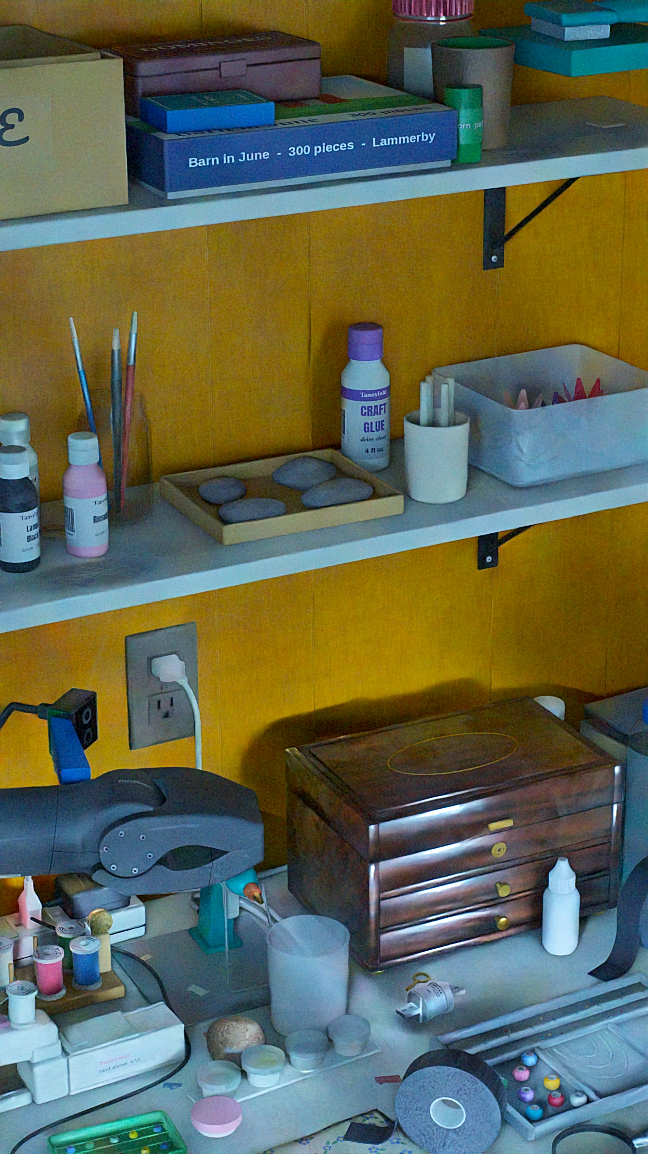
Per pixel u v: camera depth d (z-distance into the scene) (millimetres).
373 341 2070
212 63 1864
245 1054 1942
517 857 2107
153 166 1794
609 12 1983
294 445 2150
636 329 2294
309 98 1919
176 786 1731
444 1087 1813
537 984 2073
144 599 1870
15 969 2081
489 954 2121
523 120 2072
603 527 2355
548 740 2167
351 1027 1982
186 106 1801
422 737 2175
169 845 1696
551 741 2165
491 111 1932
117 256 2004
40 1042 1894
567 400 2282
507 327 2220
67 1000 2034
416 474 2023
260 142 1806
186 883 1709
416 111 1869
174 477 2054
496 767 2116
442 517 2000
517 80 2136
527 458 2102
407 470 2033
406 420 2020
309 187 1826
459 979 2082
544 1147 1849
